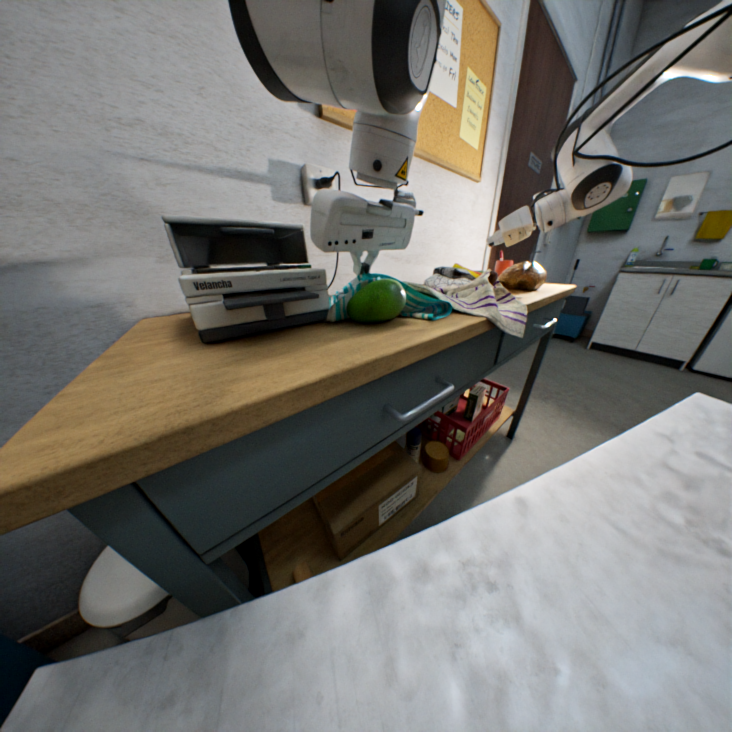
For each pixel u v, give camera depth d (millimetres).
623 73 1811
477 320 358
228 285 256
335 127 541
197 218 264
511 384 1710
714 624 151
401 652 155
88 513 128
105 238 365
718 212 1679
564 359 2114
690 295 1669
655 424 371
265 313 288
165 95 352
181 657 150
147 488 143
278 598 185
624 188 454
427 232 876
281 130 474
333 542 547
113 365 217
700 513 231
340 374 203
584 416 1332
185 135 385
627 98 362
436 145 740
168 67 342
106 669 140
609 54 1480
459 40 654
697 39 247
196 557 190
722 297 1540
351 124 542
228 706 130
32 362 352
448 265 1038
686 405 416
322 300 342
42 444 116
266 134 460
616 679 134
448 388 327
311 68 169
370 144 245
